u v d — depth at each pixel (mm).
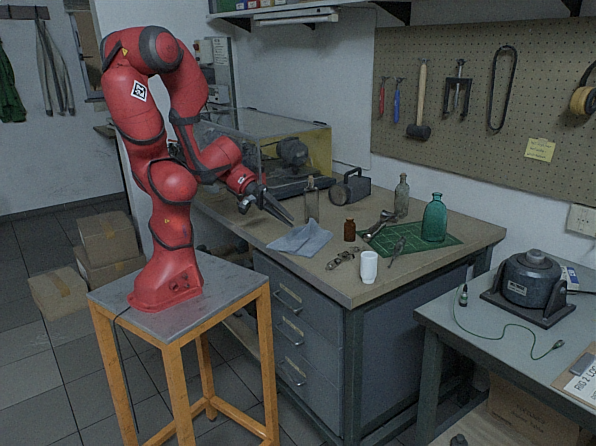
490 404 1458
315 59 2235
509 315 1172
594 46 1228
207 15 2548
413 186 1918
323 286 1285
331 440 1594
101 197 4447
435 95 1680
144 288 1220
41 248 3502
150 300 1219
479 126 1565
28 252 3441
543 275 1114
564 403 914
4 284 2994
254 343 2066
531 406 1340
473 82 1542
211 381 1799
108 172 4419
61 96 3910
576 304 1213
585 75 1208
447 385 1818
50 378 2147
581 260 1426
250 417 1719
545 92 1360
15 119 3769
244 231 1631
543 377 961
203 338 1705
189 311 1209
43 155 4045
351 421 1435
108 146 4346
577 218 1373
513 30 1391
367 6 1875
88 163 4286
